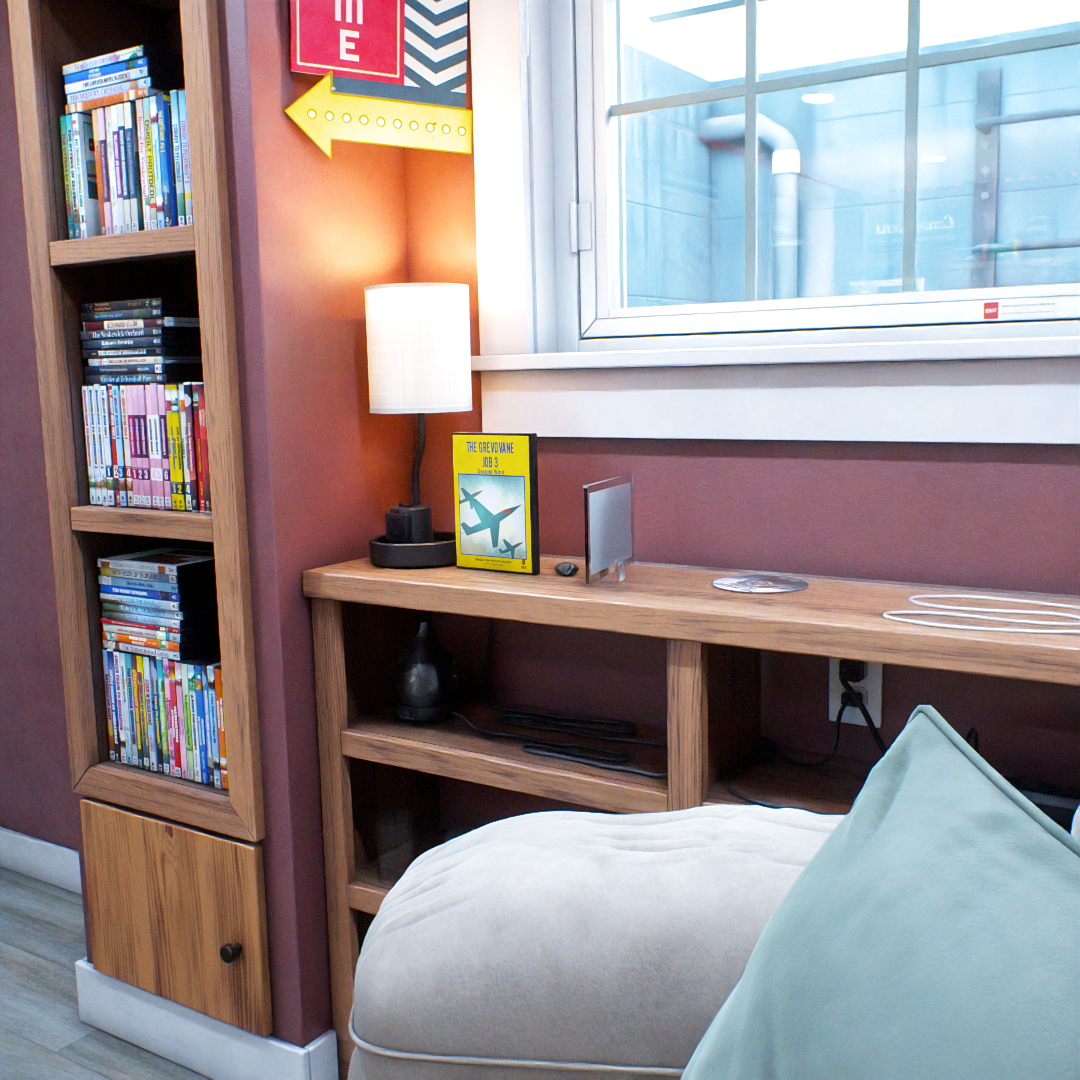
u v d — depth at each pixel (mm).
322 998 1765
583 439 1705
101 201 1762
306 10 1590
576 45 1694
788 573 1560
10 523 2500
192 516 1691
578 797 1481
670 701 1390
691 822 1041
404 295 1610
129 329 1765
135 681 1862
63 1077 1856
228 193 1592
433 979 936
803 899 622
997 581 1416
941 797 609
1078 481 1353
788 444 1537
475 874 990
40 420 2397
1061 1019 441
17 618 2531
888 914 546
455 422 1827
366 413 1774
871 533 1493
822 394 1484
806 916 604
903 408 1432
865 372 1451
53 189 1789
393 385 1633
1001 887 520
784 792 1409
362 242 1745
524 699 1823
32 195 1789
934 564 1455
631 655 1708
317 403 1685
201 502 1728
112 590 1868
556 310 1763
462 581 1556
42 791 2564
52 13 1771
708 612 1331
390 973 950
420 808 1902
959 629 1212
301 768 1699
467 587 1515
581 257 1734
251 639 1674
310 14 1593
